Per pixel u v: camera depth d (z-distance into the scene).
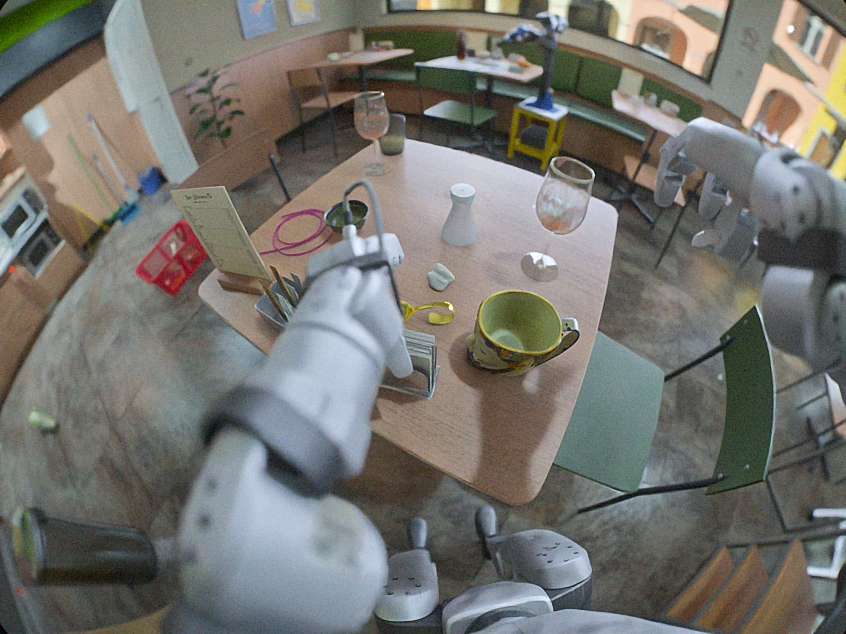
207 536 0.057
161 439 1.008
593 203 0.645
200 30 1.135
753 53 0.711
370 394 0.145
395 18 2.162
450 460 0.353
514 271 0.519
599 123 1.830
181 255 1.575
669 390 1.117
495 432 0.371
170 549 0.724
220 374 1.211
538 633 0.133
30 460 0.693
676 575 0.636
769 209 0.081
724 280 1.505
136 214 2.169
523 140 2.027
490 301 0.390
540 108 1.763
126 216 2.178
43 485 0.644
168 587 0.610
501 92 2.060
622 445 0.611
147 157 2.296
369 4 2.078
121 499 0.793
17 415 0.837
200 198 0.355
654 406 0.657
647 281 1.481
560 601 0.253
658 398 0.668
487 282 0.506
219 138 1.922
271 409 0.096
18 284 0.976
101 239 2.029
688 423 1.015
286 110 2.374
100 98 1.306
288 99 2.314
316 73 1.637
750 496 0.727
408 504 0.941
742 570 0.401
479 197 0.641
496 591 0.266
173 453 0.980
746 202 0.114
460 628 0.219
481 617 0.224
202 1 0.954
